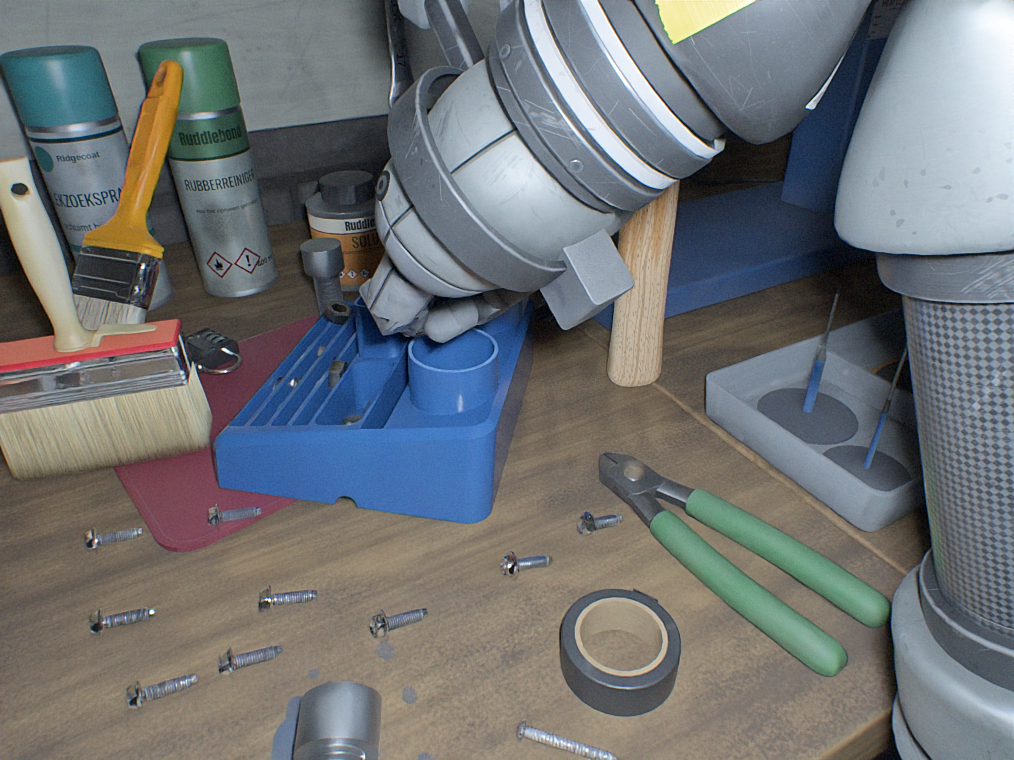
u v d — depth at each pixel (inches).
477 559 13.66
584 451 16.44
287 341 20.85
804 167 26.25
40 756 10.51
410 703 11.12
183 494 15.16
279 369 17.13
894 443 16.21
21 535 14.47
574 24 5.67
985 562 6.49
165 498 15.06
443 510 14.43
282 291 24.29
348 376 16.42
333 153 30.31
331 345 17.68
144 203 19.39
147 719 10.98
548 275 7.40
